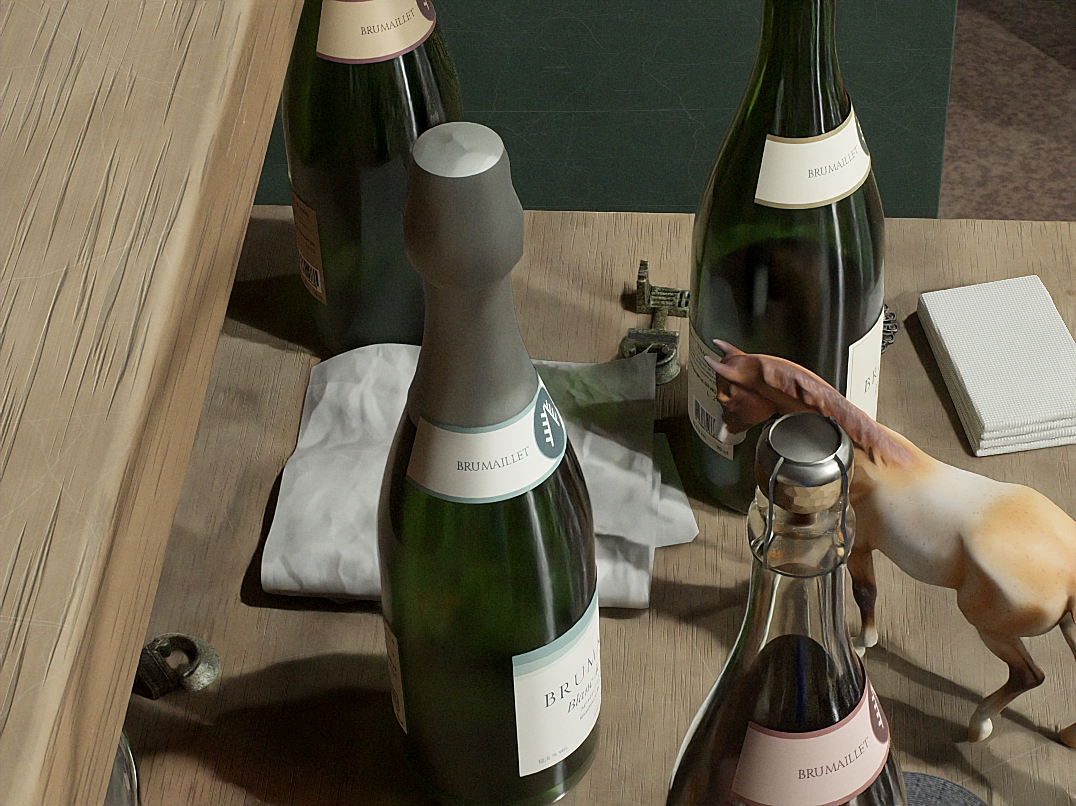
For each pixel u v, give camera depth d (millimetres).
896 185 1807
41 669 303
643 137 1794
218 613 1160
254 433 1247
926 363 1268
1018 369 1230
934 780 1045
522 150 1810
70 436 332
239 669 1135
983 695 1110
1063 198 2820
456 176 868
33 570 315
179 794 1084
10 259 360
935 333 1256
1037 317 1258
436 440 944
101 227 364
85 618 312
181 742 1105
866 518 1053
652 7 1718
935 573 1031
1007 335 1249
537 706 1022
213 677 1131
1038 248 1330
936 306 1266
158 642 1137
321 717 1113
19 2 407
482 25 1738
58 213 367
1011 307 1264
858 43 1726
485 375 929
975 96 2964
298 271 1337
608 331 1294
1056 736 1091
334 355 1287
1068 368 1230
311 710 1116
